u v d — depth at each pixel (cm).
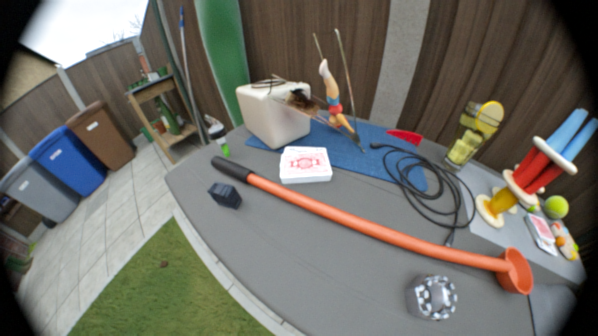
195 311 42.6
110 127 105.9
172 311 40.8
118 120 142.5
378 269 13.2
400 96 34.7
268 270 14.2
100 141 98.5
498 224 11.6
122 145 129.4
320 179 23.0
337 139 32.2
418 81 30.8
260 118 25.9
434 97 30.2
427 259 12.7
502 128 19.6
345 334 9.0
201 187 23.9
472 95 22.2
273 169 26.3
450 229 14.6
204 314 43.0
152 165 131.1
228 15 37.4
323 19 33.3
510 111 15.8
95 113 81.6
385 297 10.9
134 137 177.9
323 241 16.4
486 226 13.0
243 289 53.4
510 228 10.9
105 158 110.8
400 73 30.5
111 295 35.2
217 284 54.0
